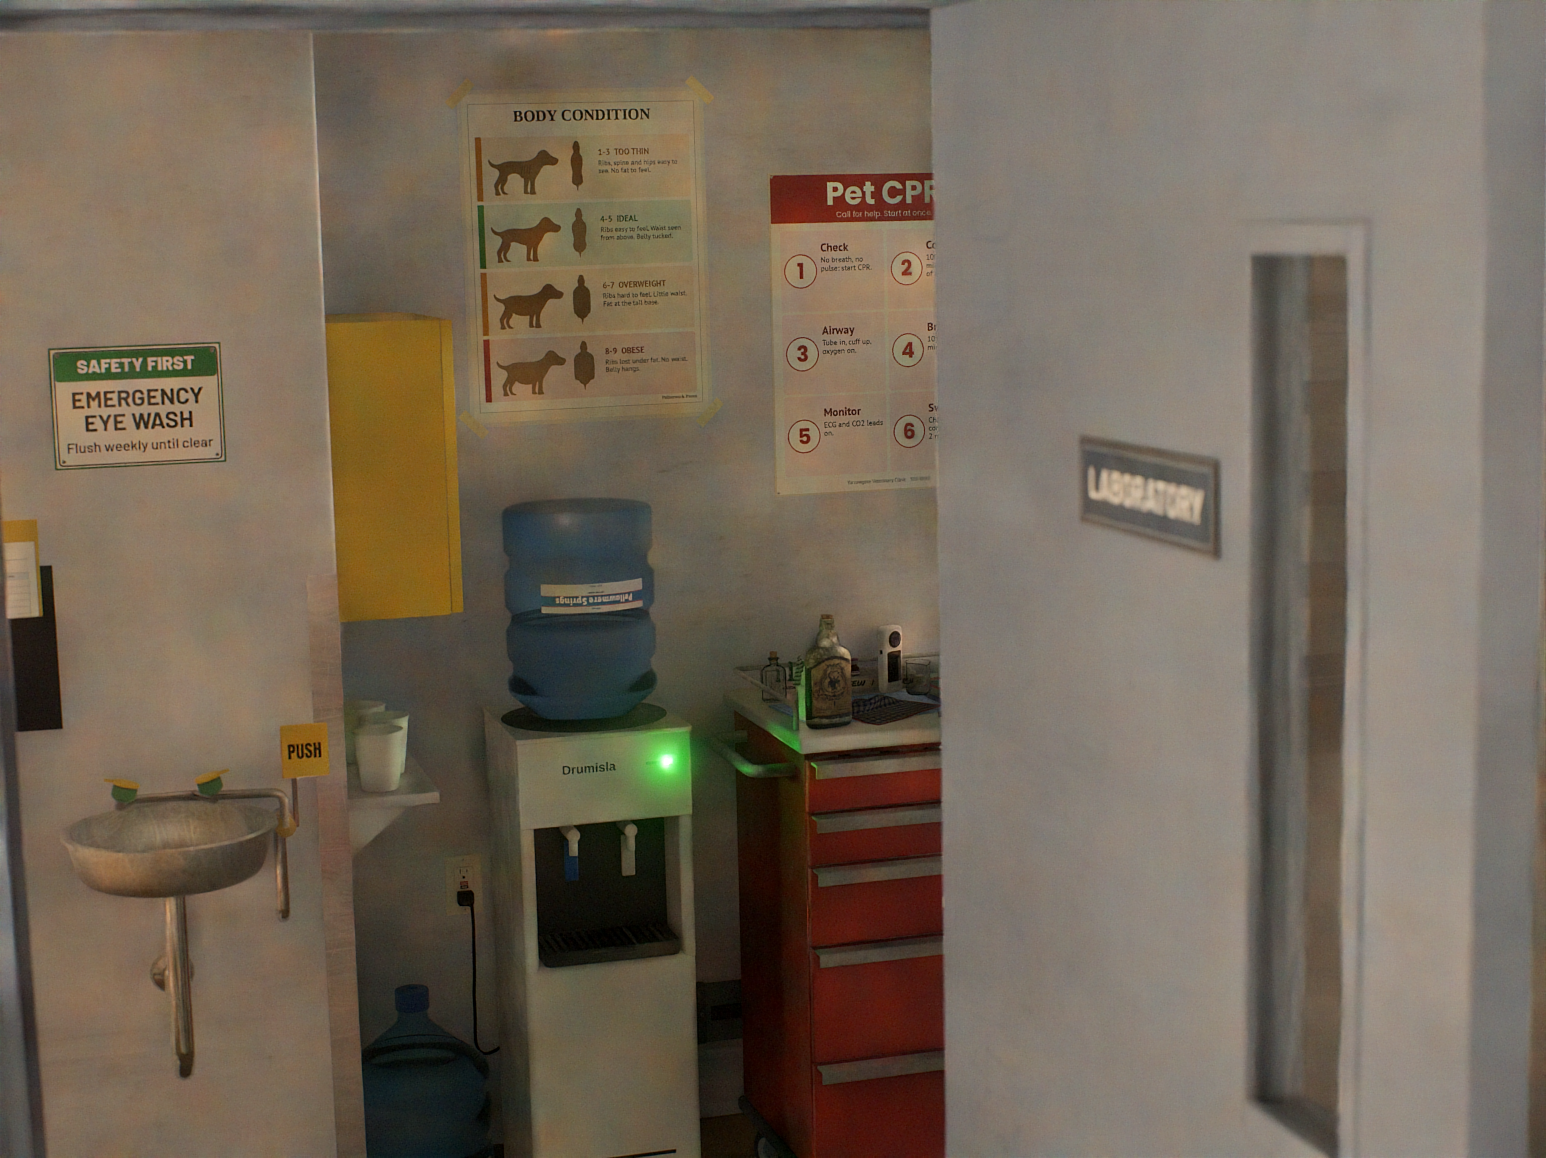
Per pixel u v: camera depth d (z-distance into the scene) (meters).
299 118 3.690
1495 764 1.476
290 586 3.778
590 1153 4.432
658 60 4.567
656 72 4.569
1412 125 1.492
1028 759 2.144
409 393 3.823
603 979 4.396
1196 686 1.823
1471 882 1.482
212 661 3.758
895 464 4.803
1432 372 1.489
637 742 4.358
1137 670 1.920
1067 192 1.989
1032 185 2.056
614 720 4.410
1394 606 1.548
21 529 3.593
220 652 3.760
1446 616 1.491
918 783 4.347
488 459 4.571
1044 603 2.089
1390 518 1.546
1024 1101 2.202
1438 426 1.487
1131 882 1.955
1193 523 1.803
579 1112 4.415
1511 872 1.489
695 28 2.276
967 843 2.300
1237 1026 1.785
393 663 4.568
